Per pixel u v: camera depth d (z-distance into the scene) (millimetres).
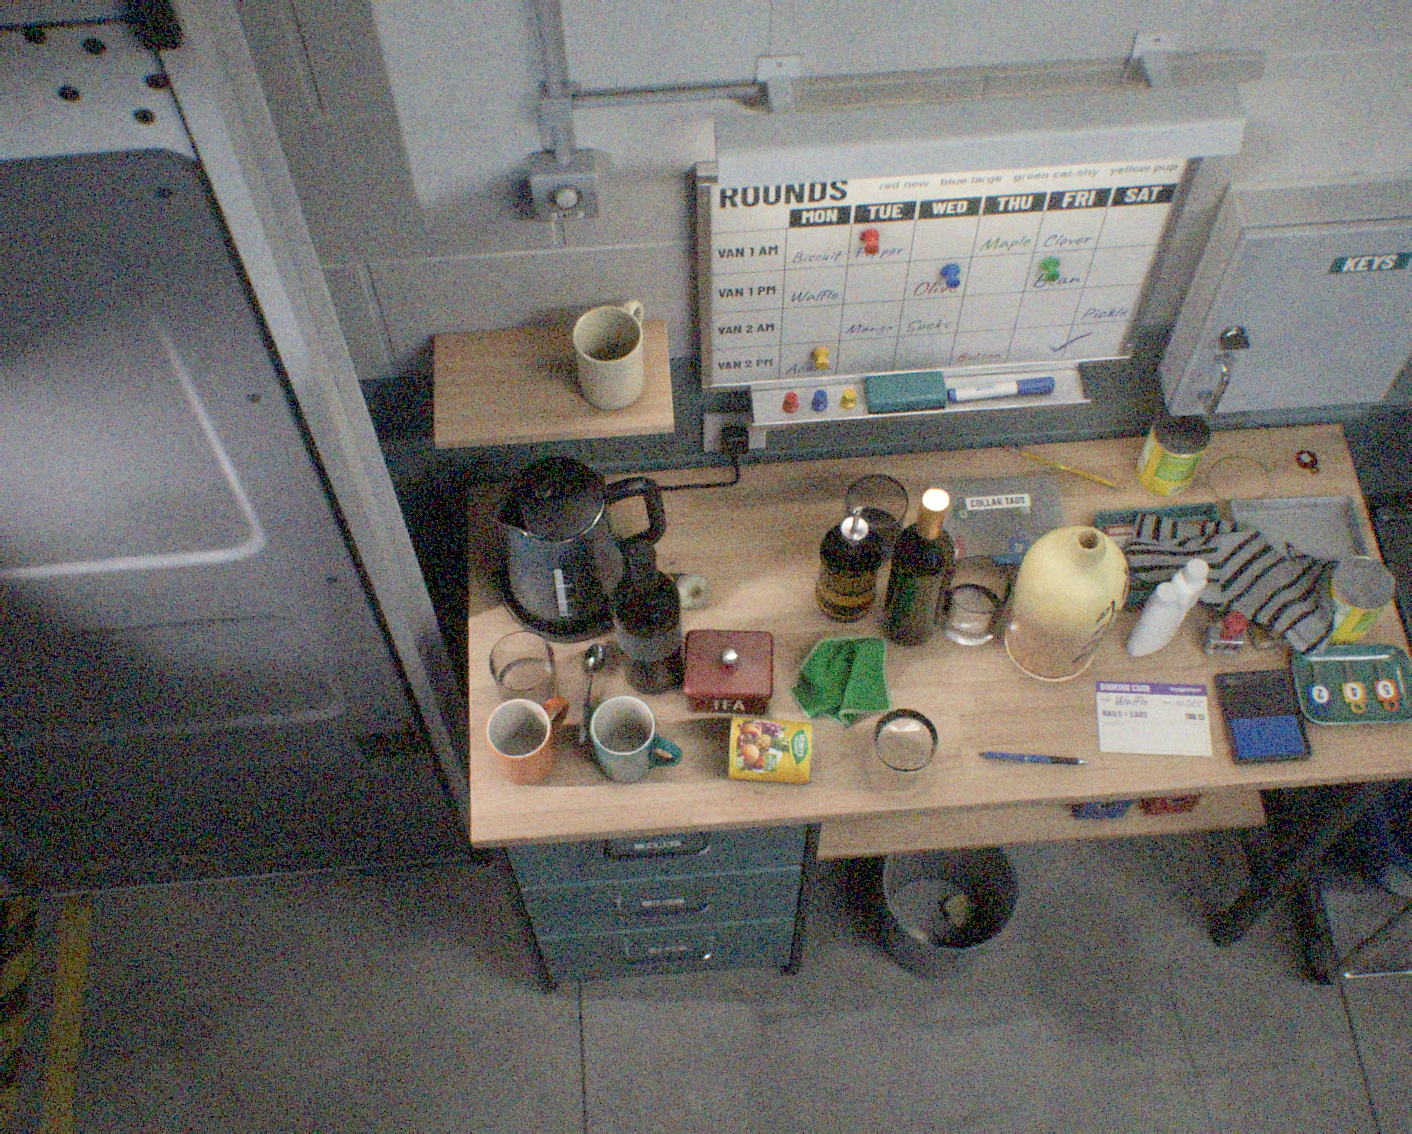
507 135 1707
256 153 1461
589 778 2074
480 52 1606
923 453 2290
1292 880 2541
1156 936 2865
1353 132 1797
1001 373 2115
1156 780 2061
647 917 2339
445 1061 2784
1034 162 1629
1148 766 2070
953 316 2009
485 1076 2771
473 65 1620
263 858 2807
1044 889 2907
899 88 1689
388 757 2479
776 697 2122
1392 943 2700
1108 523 2224
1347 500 2215
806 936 2874
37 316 1533
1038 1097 2742
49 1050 2802
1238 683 2118
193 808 2610
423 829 2755
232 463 1756
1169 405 2130
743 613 2179
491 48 1603
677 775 2074
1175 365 2084
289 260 1569
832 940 2870
